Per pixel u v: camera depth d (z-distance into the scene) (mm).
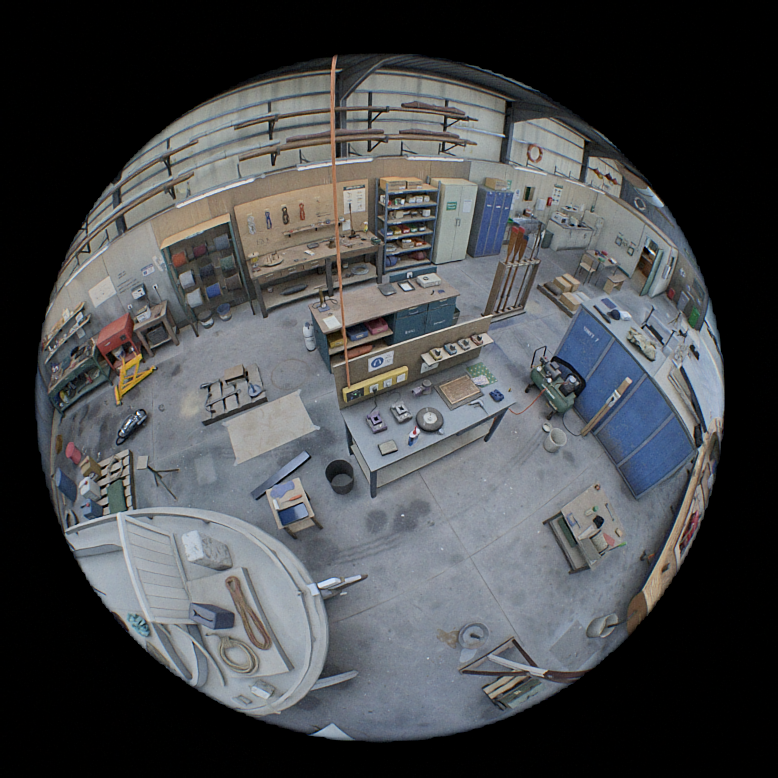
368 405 3033
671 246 4947
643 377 2730
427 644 2383
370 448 2759
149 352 4548
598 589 2516
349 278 5593
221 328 5055
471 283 5974
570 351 3821
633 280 7387
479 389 3164
